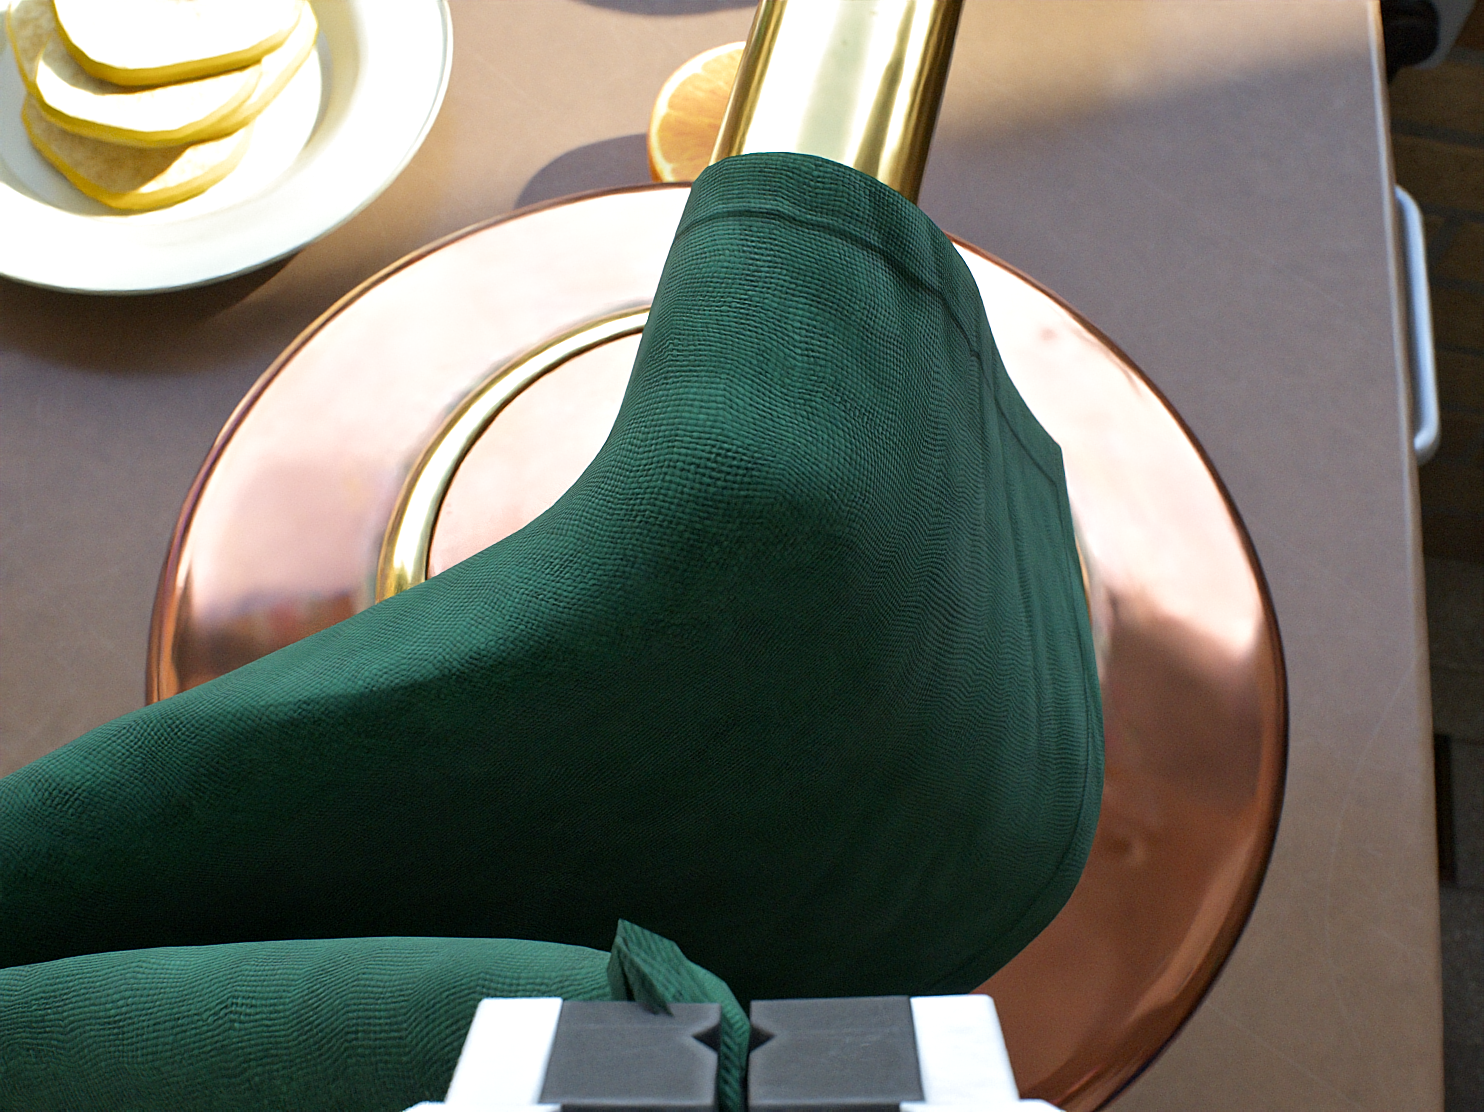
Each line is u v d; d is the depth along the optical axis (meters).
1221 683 0.353
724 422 0.194
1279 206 0.589
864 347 0.204
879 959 0.278
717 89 0.550
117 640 0.489
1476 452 1.441
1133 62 0.611
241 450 0.359
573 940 0.255
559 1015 0.118
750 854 0.243
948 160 0.585
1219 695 0.351
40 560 0.498
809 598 0.202
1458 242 1.233
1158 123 0.600
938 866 0.262
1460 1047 1.382
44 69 0.531
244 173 0.555
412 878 0.223
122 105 0.528
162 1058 0.164
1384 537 0.537
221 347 0.533
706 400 0.195
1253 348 0.563
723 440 0.193
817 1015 0.117
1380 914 0.485
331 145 0.547
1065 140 0.593
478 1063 0.111
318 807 0.200
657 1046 0.113
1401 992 0.476
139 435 0.518
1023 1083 0.317
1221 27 0.623
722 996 0.126
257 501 0.352
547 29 0.596
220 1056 0.160
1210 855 0.338
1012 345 0.380
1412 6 1.006
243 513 0.352
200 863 0.201
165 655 0.342
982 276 0.392
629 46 0.595
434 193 0.563
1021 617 0.258
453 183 0.565
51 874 0.196
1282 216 0.588
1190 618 0.357
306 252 0.550
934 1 0.229
